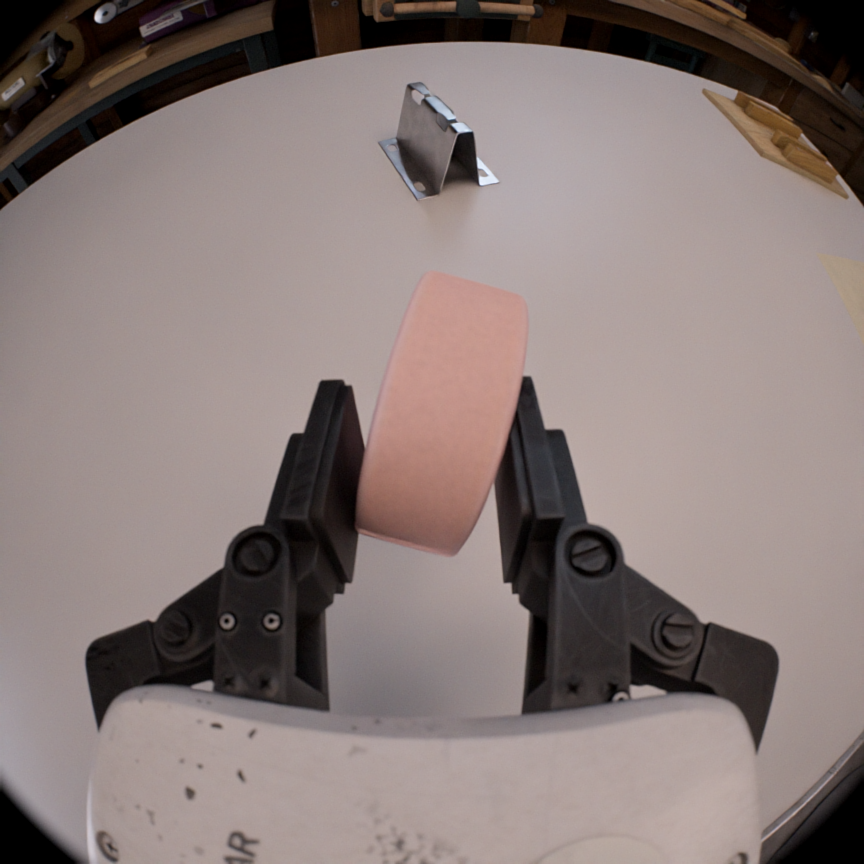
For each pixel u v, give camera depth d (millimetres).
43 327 267
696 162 350
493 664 200
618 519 226
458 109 353
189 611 62
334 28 530
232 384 249
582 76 407
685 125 383
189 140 347
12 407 241
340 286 273
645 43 1059
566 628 56
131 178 330
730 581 212
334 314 265
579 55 440
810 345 274
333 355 256
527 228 294
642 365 258
